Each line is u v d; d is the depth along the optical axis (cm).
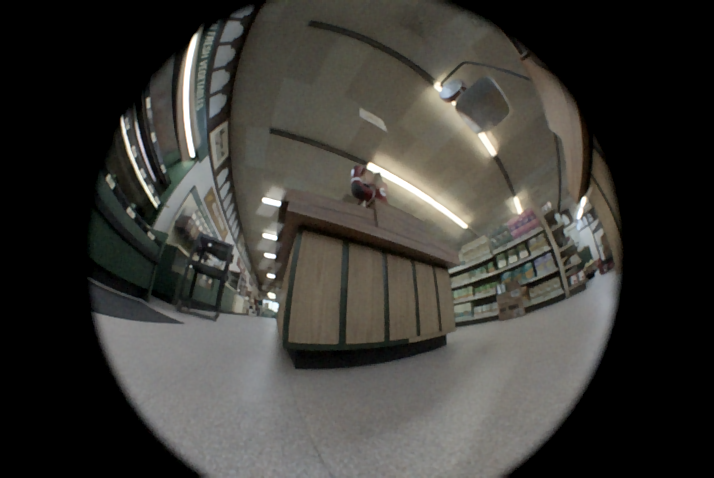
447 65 105.8
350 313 67.8
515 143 193.4
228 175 318.0
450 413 17.3
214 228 332.9
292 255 68.2
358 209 85.0
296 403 25.3
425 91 170.5
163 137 54.6
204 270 166.0
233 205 431.1
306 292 62.4
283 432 13.5
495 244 235.6
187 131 77.7
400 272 91.9
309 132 267.7
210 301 258.0
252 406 18.6
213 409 11.4
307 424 17.6
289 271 64.9
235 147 264.6
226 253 176.1
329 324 61.5
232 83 117.7
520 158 222.4
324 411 23.6
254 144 271.7
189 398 9.8
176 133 70.9
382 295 79.6
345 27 64.4
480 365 38.4
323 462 8.0
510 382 17.8
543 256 135.4
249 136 249.1
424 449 9.3
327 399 29.9
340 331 63.2
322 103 209.6
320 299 64.0
